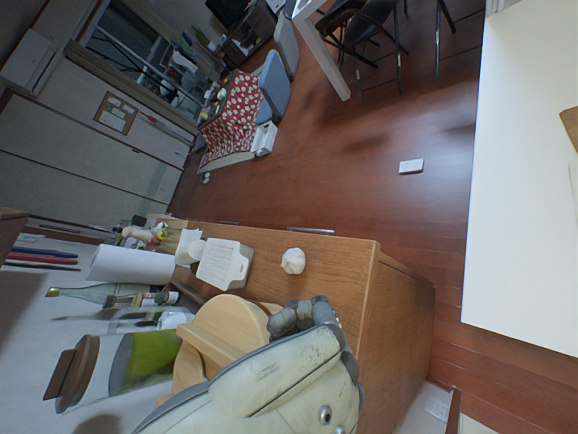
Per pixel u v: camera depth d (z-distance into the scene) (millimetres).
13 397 357
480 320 322
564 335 269
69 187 3189
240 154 2730
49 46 2830
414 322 598
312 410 86
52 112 3015
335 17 987
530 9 415
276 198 1921
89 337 309
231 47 3641
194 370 287
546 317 283
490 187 366
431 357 866
